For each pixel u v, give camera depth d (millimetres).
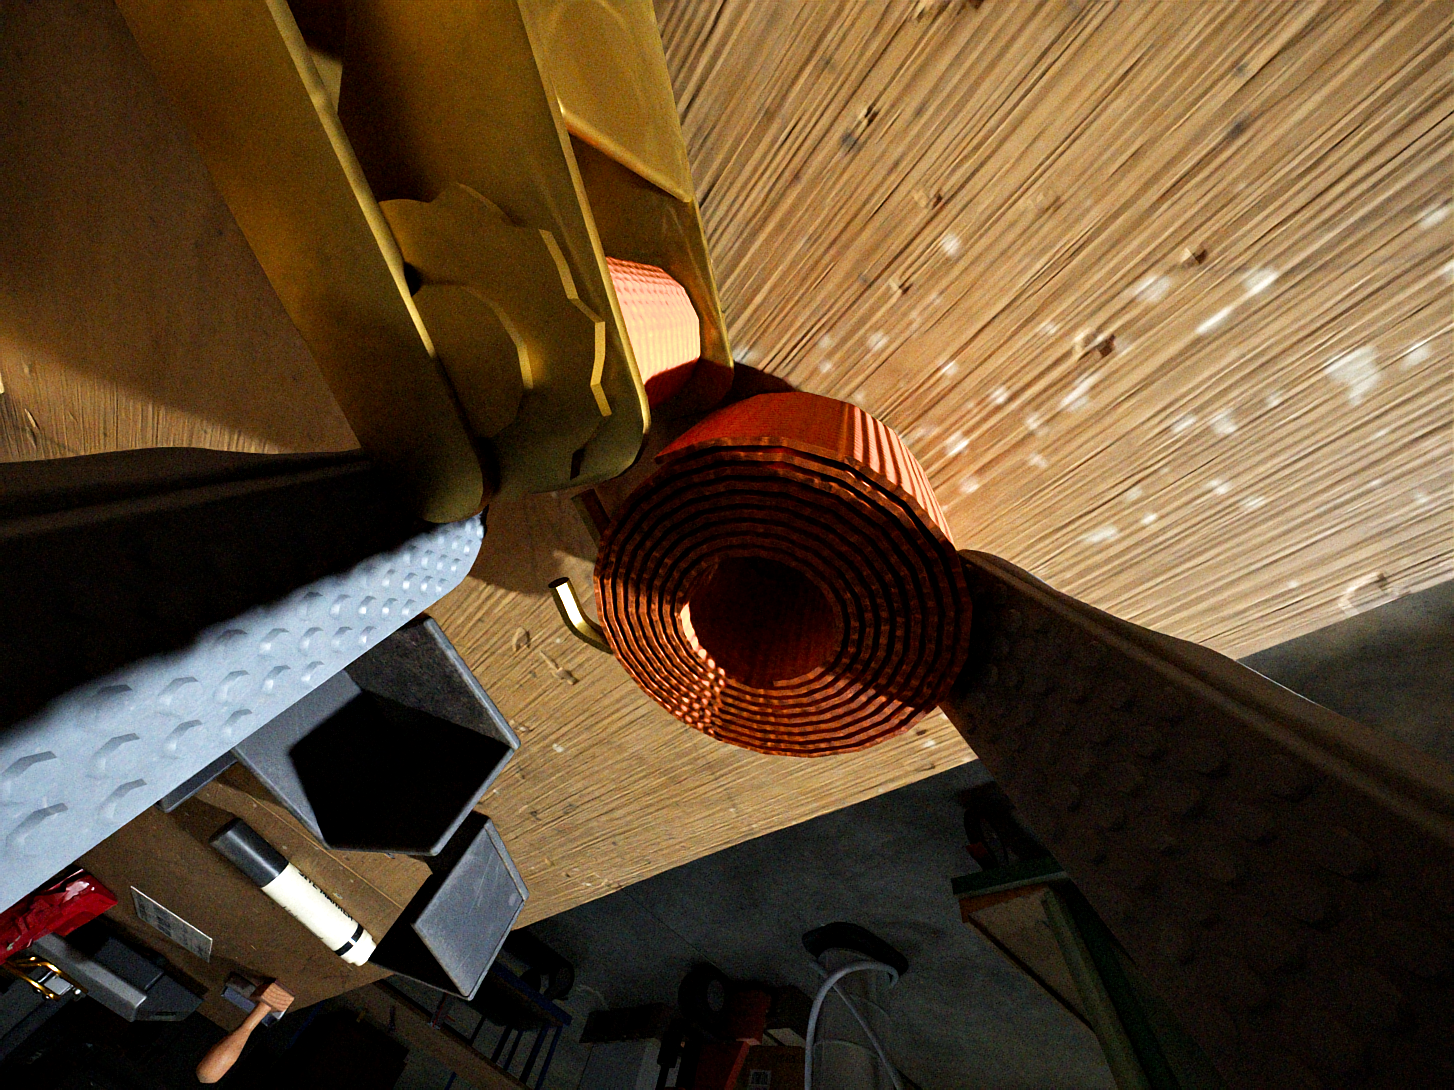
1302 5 56
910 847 1457
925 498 63
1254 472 77
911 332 82
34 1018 3081
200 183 107
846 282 81
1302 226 64
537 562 131
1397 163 59
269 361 125
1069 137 66
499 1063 4203
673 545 76
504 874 213
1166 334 73
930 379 84
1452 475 71
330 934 317
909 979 1784
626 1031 2591
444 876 184
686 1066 1933
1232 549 83
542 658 149
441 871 239
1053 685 54
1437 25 54
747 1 69
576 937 2481
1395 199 61
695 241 77
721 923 1991
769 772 143
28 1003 3073
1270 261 66
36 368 154
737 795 152
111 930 717
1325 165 61
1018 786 56
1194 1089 884
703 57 73
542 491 57
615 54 52
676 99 77
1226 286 68
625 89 54
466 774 162
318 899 317
